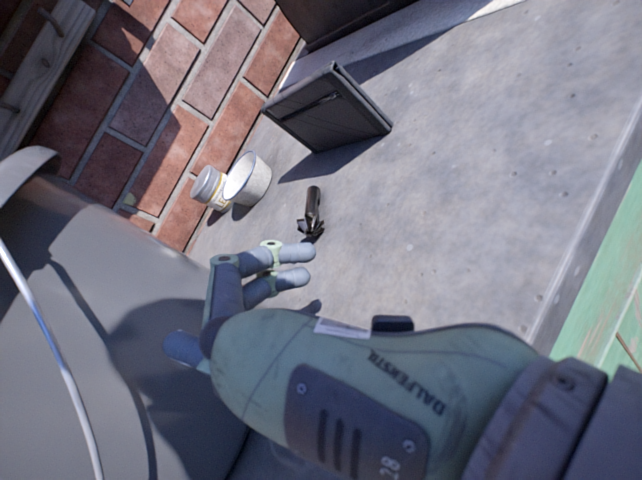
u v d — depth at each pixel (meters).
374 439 0.077
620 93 0.179
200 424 0.235
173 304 0.244
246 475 0.269
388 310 0.233
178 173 0.615
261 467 0.260
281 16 0.649
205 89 0.605
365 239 0.282
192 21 0.568
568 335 0.233
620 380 0.059
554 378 0.063
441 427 0.071
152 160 0.585
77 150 0.521
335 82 0.277
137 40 0.532
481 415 0.068
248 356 0.100
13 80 0.440
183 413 0.225
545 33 0.233
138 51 0.536
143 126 0.564
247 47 0.628
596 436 0.051
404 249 0.246
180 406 0.224
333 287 0.287
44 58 0.452
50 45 0.452
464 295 0.197
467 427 0.069
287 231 0.388
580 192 0.174
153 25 0.539
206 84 0.604
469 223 0.214
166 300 0.241
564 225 0.173
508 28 0.261
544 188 0.188
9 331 0.160
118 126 0.544
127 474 0.200
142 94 0.552
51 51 0.454
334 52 0.516
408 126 0.303
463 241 0.212
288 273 0.204
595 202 0.168
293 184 0.428
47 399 0.167
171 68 0.566
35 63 0.448
